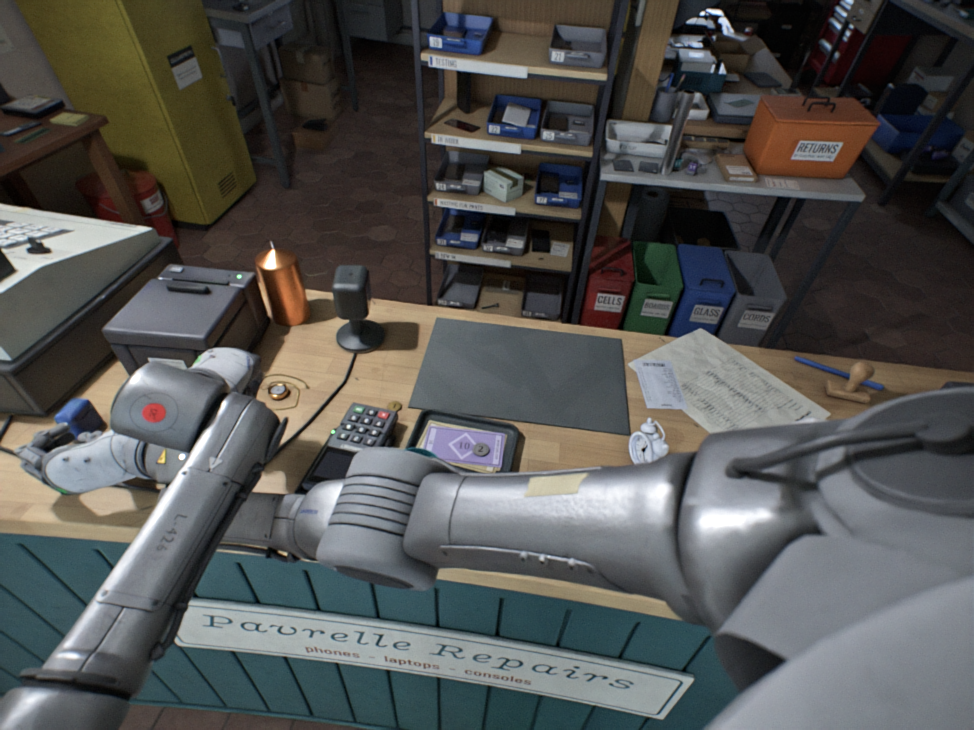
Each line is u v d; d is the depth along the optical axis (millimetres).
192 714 1425
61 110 2157
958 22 3310
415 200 3440
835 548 198
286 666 1122
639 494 300
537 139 1896
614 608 771
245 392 696
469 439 872
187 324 857
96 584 931
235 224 3080
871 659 122
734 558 248
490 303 2465
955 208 3453
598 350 1057
